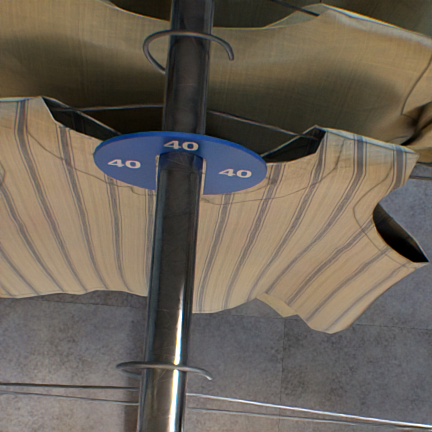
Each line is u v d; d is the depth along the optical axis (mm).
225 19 1034
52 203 890
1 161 788
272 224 891
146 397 559
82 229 978
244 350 2016
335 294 1109
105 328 1999
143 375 564
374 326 2048
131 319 2007
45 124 720
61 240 1036
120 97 885
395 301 2061
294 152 807
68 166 786
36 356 1978
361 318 2048
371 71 817
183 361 565
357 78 831
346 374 2026
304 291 1164
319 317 1218
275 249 976
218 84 866
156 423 553
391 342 2045
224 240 950
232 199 823
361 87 839
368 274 1014
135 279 1146
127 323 2005
